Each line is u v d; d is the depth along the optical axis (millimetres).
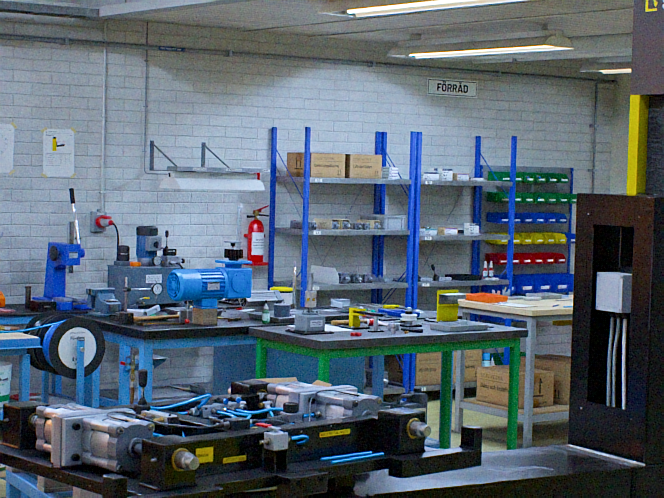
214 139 10612
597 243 4922
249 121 10770
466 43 10040
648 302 4594
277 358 7940
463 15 9224
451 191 11886
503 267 12242
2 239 9744
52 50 9864
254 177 10238
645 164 5138
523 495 4371
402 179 11025
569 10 8765
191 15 9698
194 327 7569
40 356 7468
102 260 10166
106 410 3843
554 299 10271
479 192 12040
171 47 10292
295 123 10998
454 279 11520
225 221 10705
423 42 10481
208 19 9941
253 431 3832
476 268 12028
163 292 9727
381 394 9086
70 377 7421
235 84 10684
